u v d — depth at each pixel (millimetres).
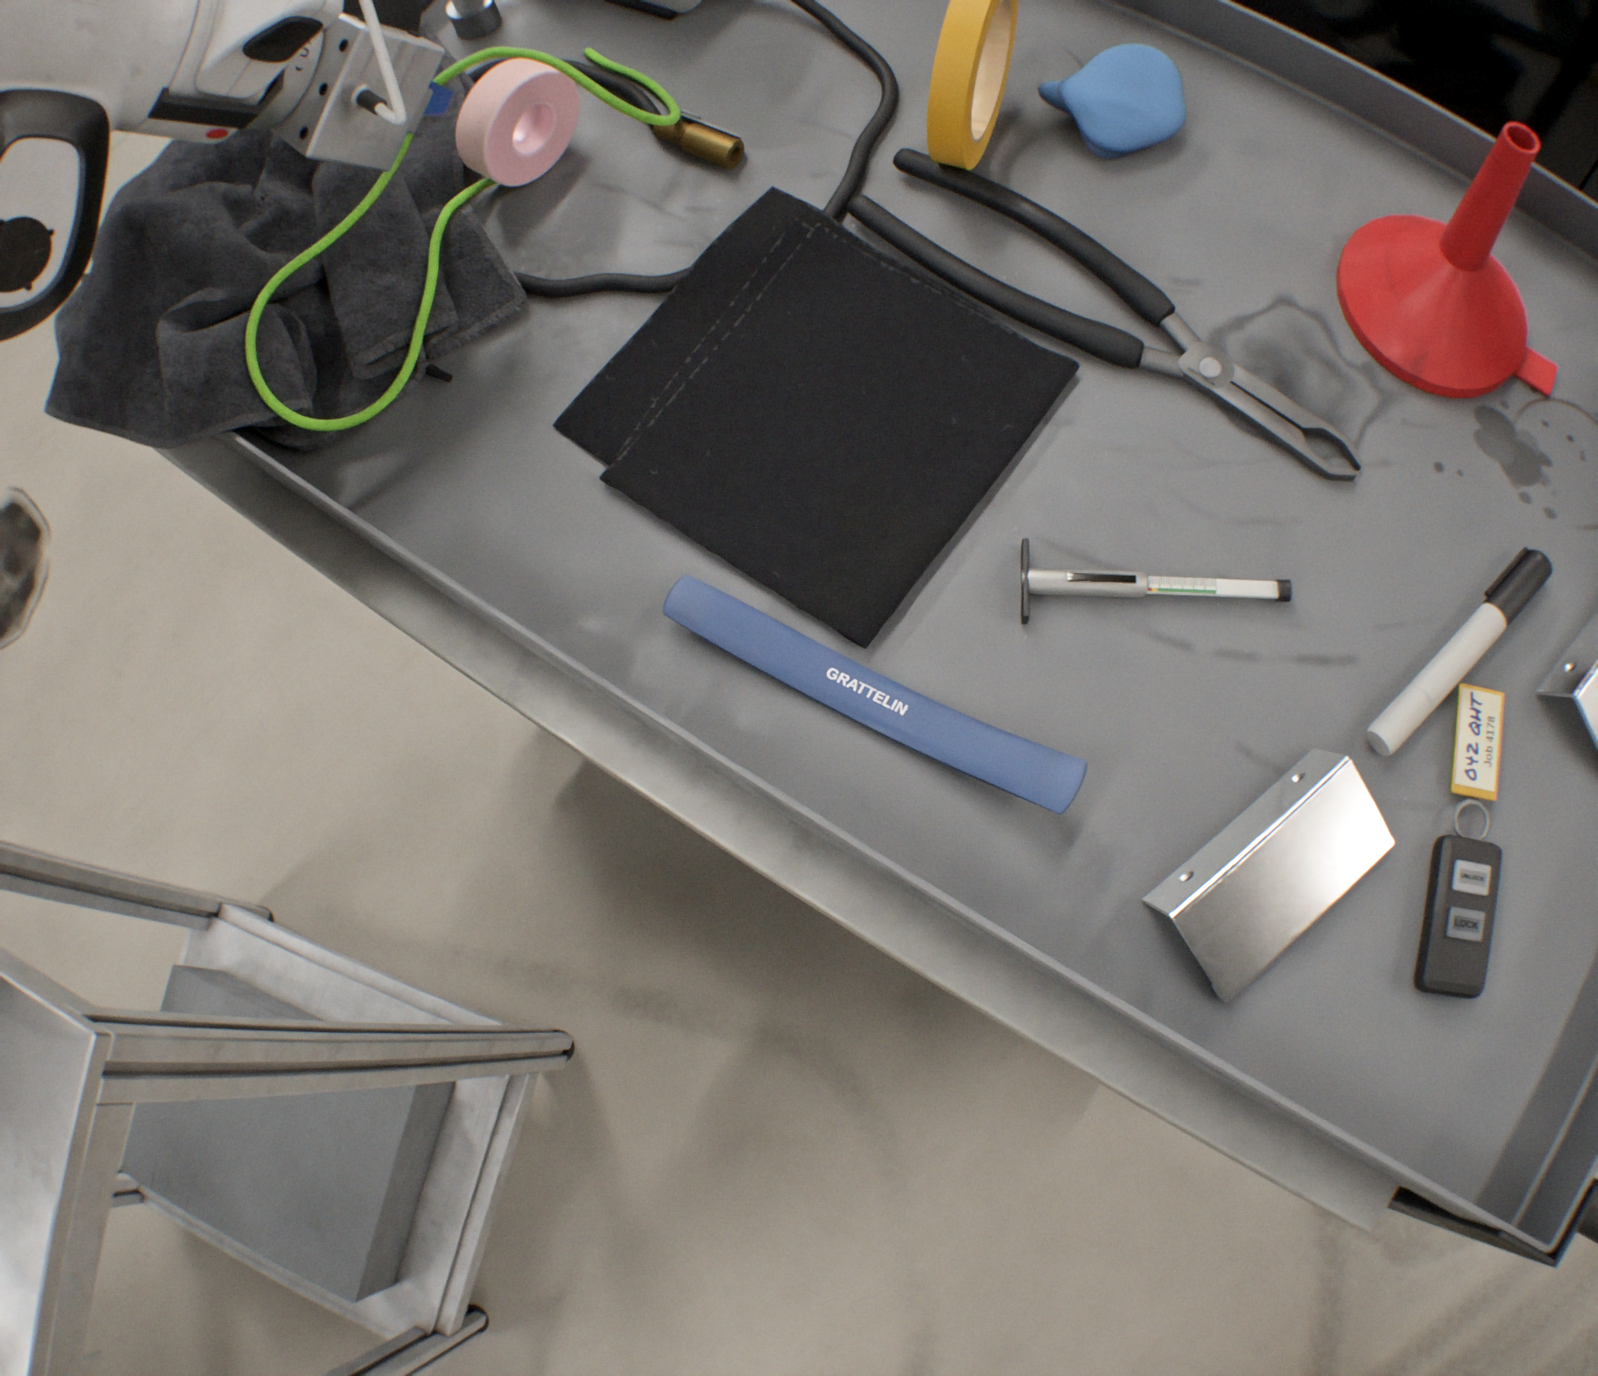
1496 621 466
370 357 542
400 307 552
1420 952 440
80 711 1504
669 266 573
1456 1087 428
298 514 570
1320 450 512
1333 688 482
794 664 502
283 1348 1233
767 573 516
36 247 358
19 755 1498
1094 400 529
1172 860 470
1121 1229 1194
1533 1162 413
